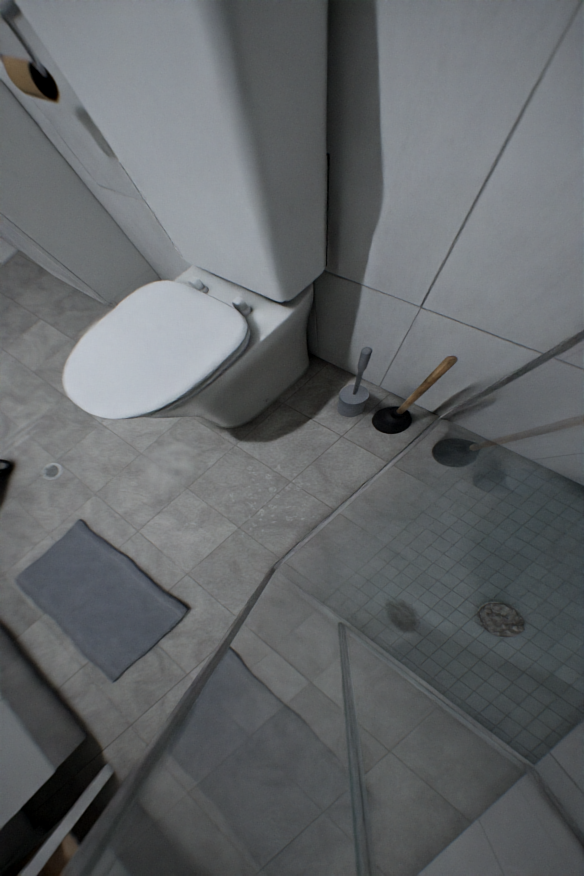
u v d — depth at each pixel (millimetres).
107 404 497
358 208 386
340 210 404
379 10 225
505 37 204
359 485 818
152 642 809
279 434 901
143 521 917
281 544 820
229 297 560
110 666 816
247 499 870
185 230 457
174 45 218
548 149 241
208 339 488
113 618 852
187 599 832
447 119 259
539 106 223
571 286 325
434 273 410
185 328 502
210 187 336
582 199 257
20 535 991
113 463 990
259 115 248
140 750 762
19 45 465
